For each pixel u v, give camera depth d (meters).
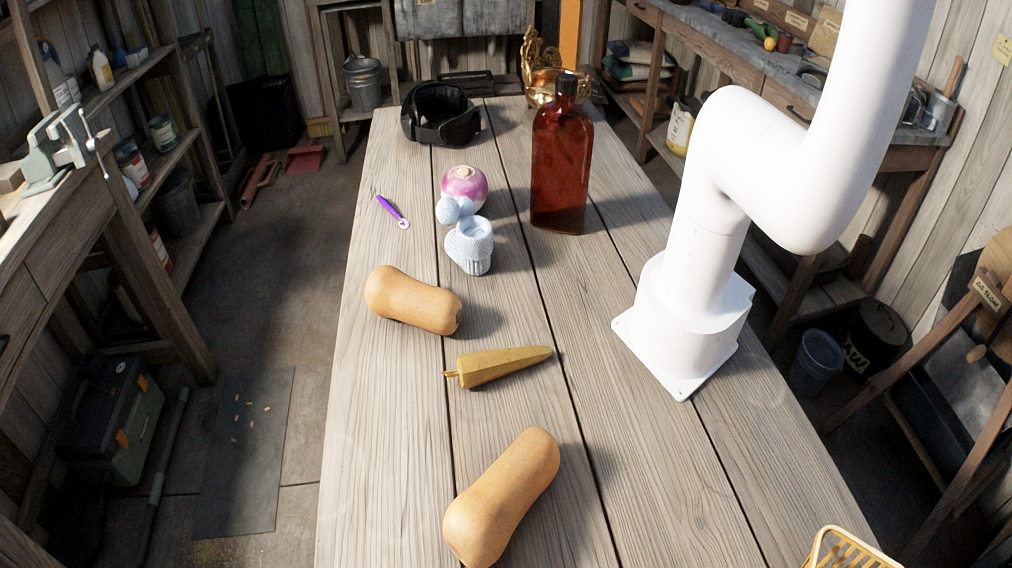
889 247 1.435
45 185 0.682
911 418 1.027
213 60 2.072
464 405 0.460
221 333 1.578
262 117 2.490
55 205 0.691
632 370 0.498
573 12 2.047
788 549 0.351
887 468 1.237
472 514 0.324
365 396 0.461
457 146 0.869
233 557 1.020
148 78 1.635
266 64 2.486
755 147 0.313
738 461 0.417
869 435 1.334
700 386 0.483
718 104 0.355
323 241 2.004
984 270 0.759
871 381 1.174
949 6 1.065
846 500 0.379
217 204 1.982
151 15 1.750
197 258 1.707
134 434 1.106
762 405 0.464
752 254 1.713
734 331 0.474
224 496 1.134
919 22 0.185
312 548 1.073
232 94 2.561
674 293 0.455
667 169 2.593
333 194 2.290
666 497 0.393
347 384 0.470
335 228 2.076
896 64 0.199
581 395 0.473
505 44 2.860
